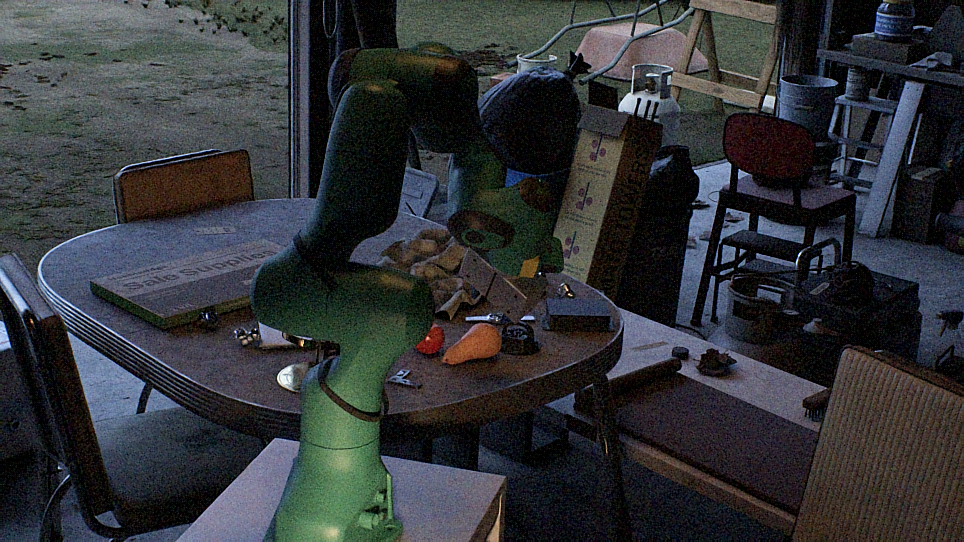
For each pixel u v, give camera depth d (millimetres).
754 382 3428
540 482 3855
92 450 2651
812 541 2614
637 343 3630
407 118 1928
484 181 2348
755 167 4727
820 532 2599
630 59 8963
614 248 4559
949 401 2396
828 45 6206
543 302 2996
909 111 5945
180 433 3011
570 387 2702
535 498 3769
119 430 3012
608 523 3661
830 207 4778
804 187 4948
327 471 1934
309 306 1874
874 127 6646
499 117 4535
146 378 2660
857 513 2533
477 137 2325
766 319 3984
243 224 3405
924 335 5017
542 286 2472
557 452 4029
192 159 3555
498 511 2160
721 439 3087
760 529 3666
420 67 1966
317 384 1916
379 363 1892
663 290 4752
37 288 2660
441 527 2025
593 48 9135
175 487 2791
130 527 2740
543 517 3675
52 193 6153
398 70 1971
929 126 5987
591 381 2755
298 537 1900
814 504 2613
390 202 1900
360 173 1879
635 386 3334
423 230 3248
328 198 1889
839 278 4256
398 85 1963
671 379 3382
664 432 3108
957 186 5903
